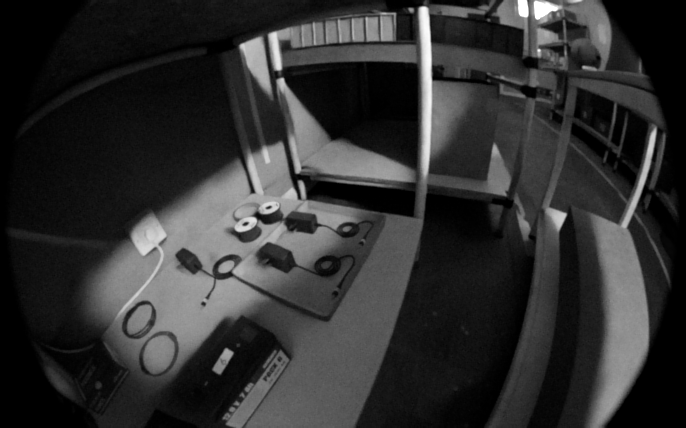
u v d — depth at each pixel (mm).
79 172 295
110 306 382
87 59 168
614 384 109
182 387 205
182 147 551
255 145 818
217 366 235
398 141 1164
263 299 435
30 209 176
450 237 802
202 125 595
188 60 484
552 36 2952
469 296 592
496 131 1837
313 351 340
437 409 369
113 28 144
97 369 219
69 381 193
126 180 416
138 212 459
